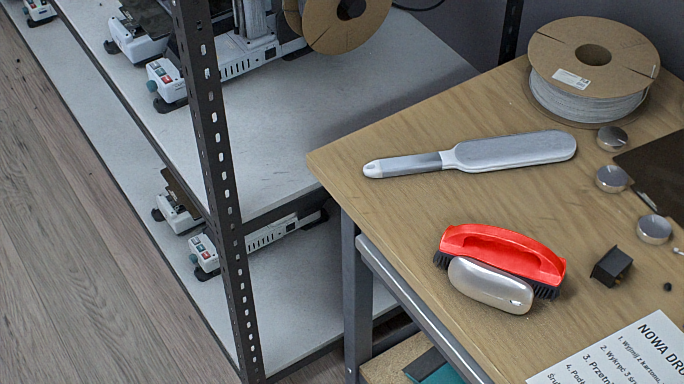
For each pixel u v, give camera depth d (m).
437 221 1.207
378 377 1.659
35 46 2.535
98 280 2.090
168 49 1.601
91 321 2.009
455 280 1.103
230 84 1.650
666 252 1.162
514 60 1.442
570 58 1.339
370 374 1.664
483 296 1.089
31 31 2.585
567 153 1.269
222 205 1.370
